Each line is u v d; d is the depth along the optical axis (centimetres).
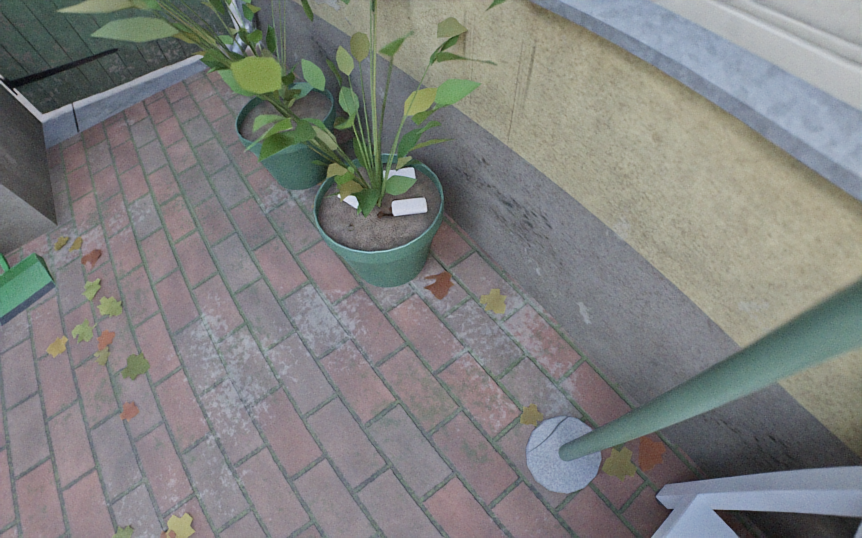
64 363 117.9
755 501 62.6
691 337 80.2
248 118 142.0
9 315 127.1
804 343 28.5
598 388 115.5
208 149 172.4
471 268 137.6
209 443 106.6
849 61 38.3
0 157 135.7
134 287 134.1
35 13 159.9
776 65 43.6
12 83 174.1
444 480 103.0
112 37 50.8
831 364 54.5
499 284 134.3
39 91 183.1
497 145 100.6
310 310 129.6
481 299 131.0
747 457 82.5
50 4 160.5
